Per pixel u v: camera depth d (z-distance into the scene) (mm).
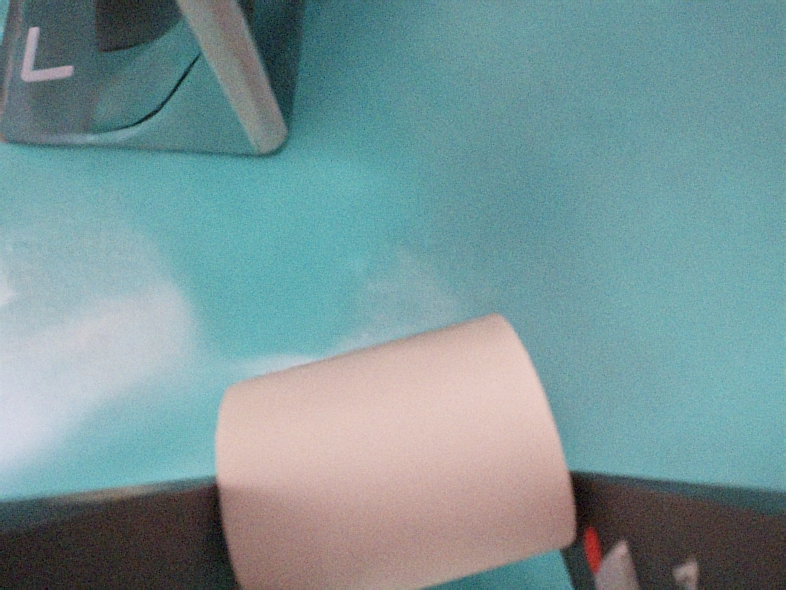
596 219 152
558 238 151
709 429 139
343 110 160
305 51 165
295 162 157
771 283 147
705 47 164
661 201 153
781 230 151
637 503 75
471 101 161
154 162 157
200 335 146
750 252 149
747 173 154
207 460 139
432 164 156
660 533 68
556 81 162
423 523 91
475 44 165
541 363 143
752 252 149
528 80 162
